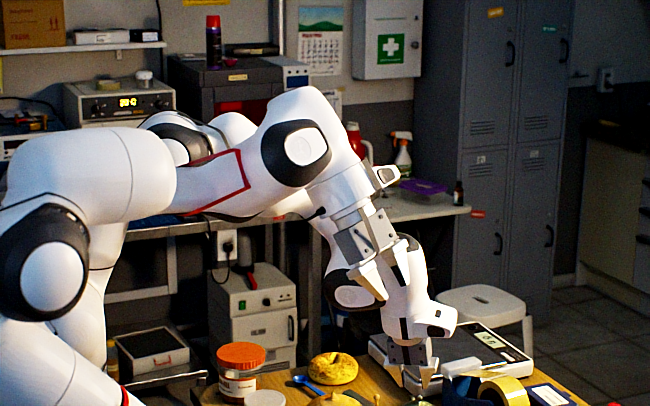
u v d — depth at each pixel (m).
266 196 1.256
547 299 4.566
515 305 3.706
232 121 1.562
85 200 1.022
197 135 1.517
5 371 0.981
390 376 2.148
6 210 0.992
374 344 2.214
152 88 3.598
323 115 1.301
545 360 4.265
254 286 3.779
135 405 1.179
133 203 1.066
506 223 4.342
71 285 0.955
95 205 1.034
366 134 4.388
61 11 3.480
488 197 4.262
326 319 4.558
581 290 5.066
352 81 4.287
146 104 3.547
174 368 3.705
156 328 3.914
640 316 4.741
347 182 1.296
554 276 5.067
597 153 4.845
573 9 4.177
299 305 4.486
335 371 2.096
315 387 2.068
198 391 2.075
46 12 3.457
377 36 4.129
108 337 3.972
